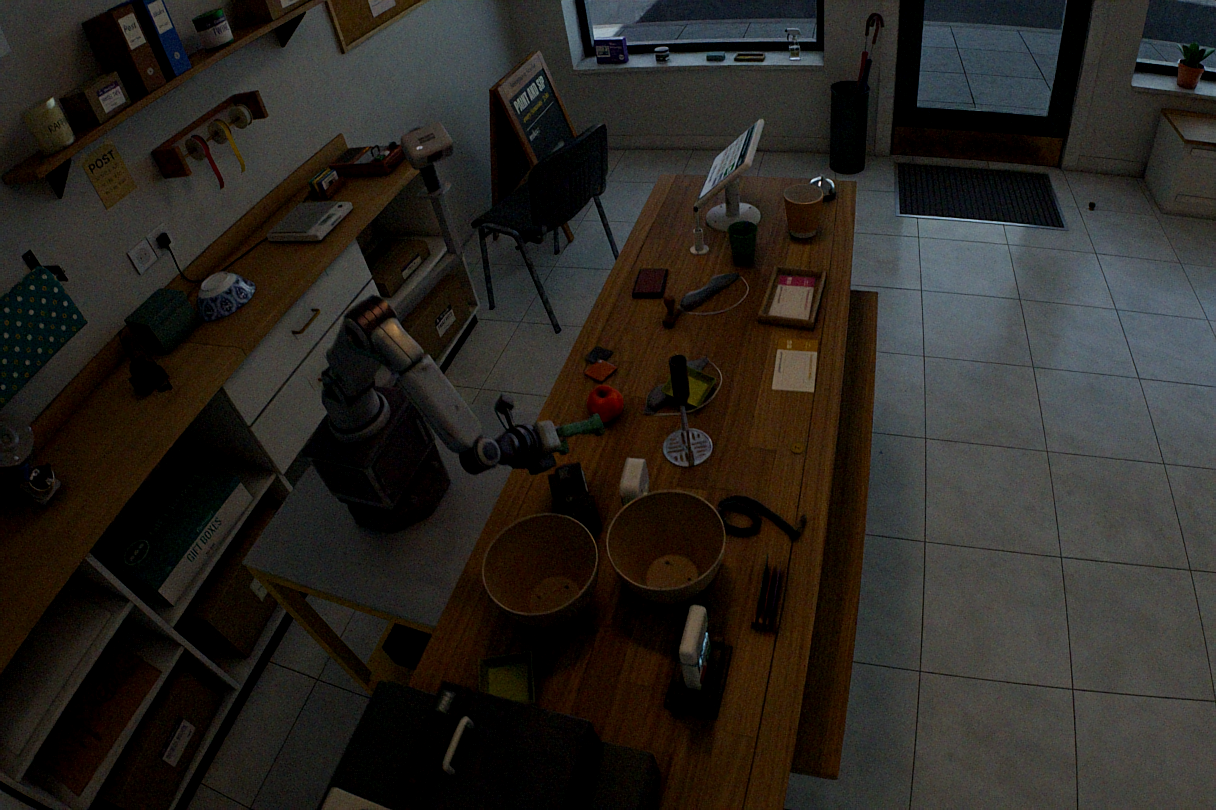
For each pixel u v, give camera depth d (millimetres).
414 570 1342
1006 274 3010
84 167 1717
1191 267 2872
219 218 2237
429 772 760
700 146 4243
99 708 1614
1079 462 2230
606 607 1118
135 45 1628
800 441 1308
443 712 806
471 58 3649
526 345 3111
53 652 1481
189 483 1934
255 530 2088
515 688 1030
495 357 3082
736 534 1183
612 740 959
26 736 1312
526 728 788
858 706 1794
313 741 1915
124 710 1606
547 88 3563
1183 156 2963
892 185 3682
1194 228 3086
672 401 1432
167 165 1946
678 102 4091
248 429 1946
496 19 3836
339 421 1285
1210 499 2017
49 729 1342
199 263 2158
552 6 3865
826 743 1087
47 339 1541
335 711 1981
